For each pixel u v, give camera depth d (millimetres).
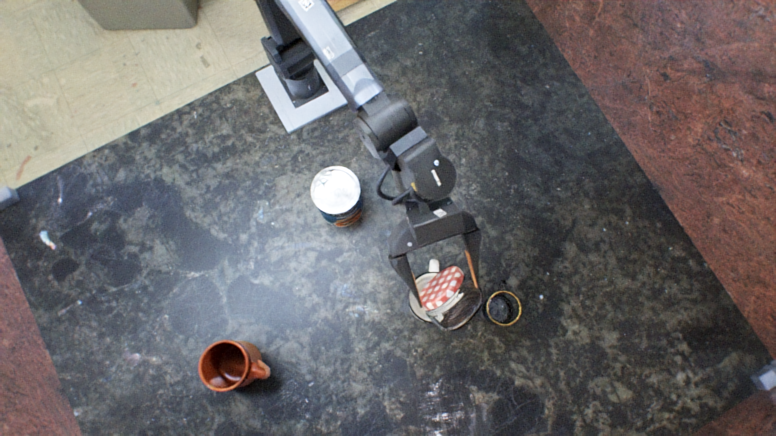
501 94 1116
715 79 798
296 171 1075
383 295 1022
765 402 932
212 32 2084
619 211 1063
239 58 2061
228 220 1052
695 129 888
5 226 1045
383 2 2120
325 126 1096
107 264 1030
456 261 1038
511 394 985
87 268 1028
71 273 1026
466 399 982
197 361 993
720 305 1024
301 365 993
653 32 865
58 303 1013
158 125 1094
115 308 1012
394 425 971
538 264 1038
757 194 836
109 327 1005
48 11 2098
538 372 994
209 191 1064
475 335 1007
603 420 976
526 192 1070
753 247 903
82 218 1050
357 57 697
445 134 1095
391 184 1071
